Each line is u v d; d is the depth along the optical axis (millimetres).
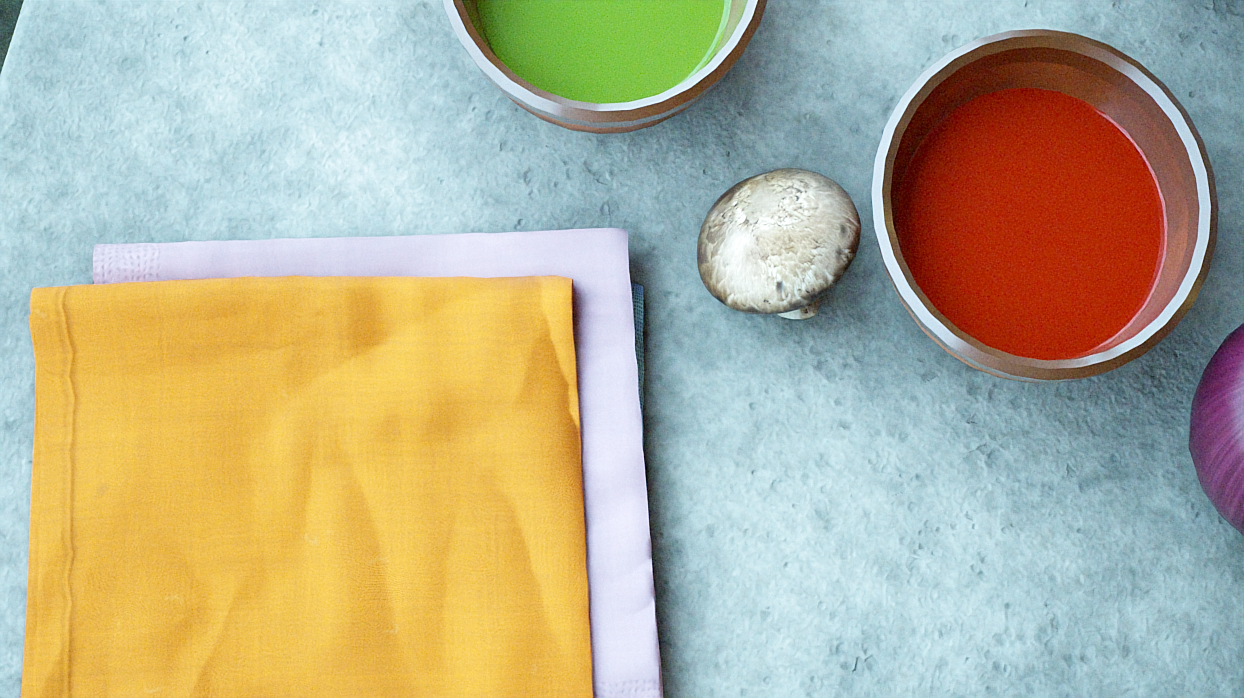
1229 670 658
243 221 688
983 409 676
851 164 696
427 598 646
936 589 662
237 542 649
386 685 639
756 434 673
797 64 704
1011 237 663
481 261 672
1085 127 672
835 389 677
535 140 696
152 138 694
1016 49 658
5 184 689
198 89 698
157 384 660
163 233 686
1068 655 658
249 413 659
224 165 692
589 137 696
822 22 708
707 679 654
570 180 693
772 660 656
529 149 695
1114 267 661
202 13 705
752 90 701
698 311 683
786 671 655
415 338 664
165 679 639
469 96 699
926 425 675
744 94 701
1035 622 660
